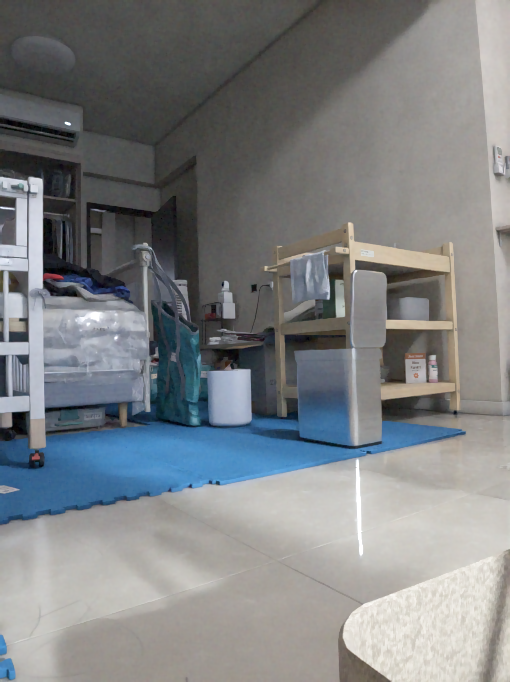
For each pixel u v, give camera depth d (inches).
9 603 27.20
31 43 150.58
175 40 158.31
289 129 154.25
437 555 32.35
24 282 66.01
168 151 226.12
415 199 115.91
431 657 12.58
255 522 40.35
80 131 197.21
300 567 31.38
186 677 20.53
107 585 29.44
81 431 95.25
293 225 152.79
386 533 36.81
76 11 142.16
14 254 61.31
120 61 168.58
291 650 22.32
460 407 103.74
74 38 154.70
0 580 30.17
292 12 146.54
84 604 27.09
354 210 131.91
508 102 107.73
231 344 154.73
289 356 113.85
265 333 152.26
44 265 98.37
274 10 145.44
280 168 158.04
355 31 130.99
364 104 128.69
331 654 21.89
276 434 83.04
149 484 52.03
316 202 144.18
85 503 45.47
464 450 66.16
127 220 273.28
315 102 144.31
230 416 92.52
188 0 139.90
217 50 164.60
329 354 71.18
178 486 50.94
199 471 57.49
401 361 119.43
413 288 116.54
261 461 62.02
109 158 225.29
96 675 20.71
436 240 111.33
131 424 103.90
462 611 13.27
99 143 222.85
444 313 109.73
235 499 47.10
